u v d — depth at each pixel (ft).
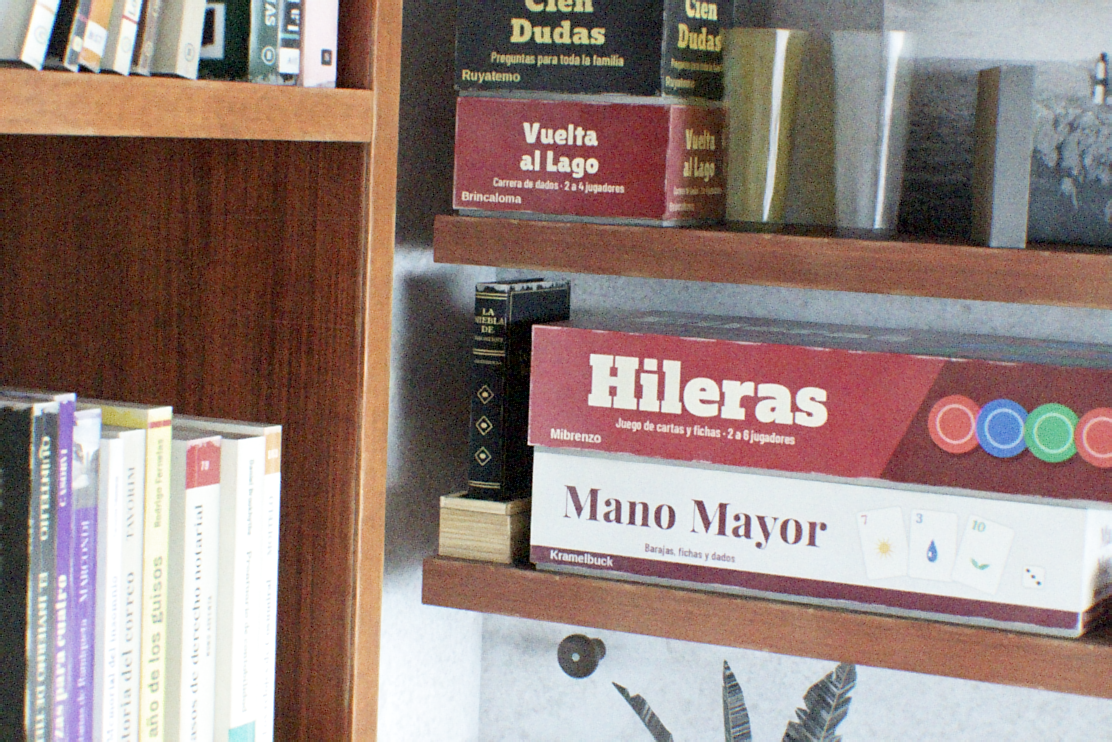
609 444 6.631
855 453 6.332
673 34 6.530
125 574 4.318
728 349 6.463
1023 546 6.159
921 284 6.187
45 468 4.059
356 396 4.868
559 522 6.728
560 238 6.623
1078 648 6.074
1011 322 6.984
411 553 7.367
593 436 6.650
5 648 4.079
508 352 6.879
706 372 6.495
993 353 6.376
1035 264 6.056
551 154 6.662
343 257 4.860
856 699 7.268
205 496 4.515
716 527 6.523
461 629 7.686
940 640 6.229
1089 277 5.999
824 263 6.297
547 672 7.716
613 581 6.641
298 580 4.957
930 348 6.451
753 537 6.479
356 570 4.896
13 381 5.240
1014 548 6.169
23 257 5.206
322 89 4.639
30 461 4.030
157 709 4.433
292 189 4.901
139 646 4.382
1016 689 7.051
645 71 6.515
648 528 6.611
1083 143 6.486
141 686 4.387
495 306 6.847
